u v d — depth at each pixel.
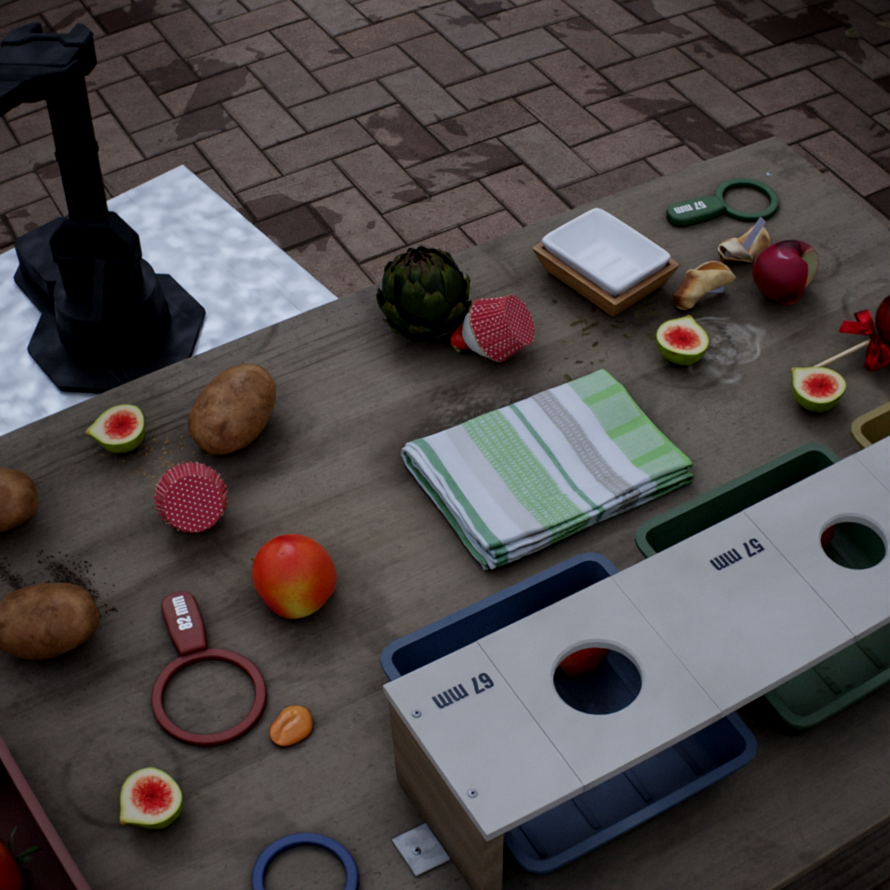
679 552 1.183
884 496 1.214
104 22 3.490
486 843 1.046
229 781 1.220
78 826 1.191
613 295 1.545
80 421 1.495
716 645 1.123
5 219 2.994
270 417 1.492
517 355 1.540
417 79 3.264
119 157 3.111
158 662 1.301
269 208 2.975
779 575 1.164
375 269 2.844
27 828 1.178
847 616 1.135
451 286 1.495
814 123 3.138
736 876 1.148
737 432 1.463
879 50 3.348
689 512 1.327
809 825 1.175
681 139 3.102
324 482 1.434
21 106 3.263
